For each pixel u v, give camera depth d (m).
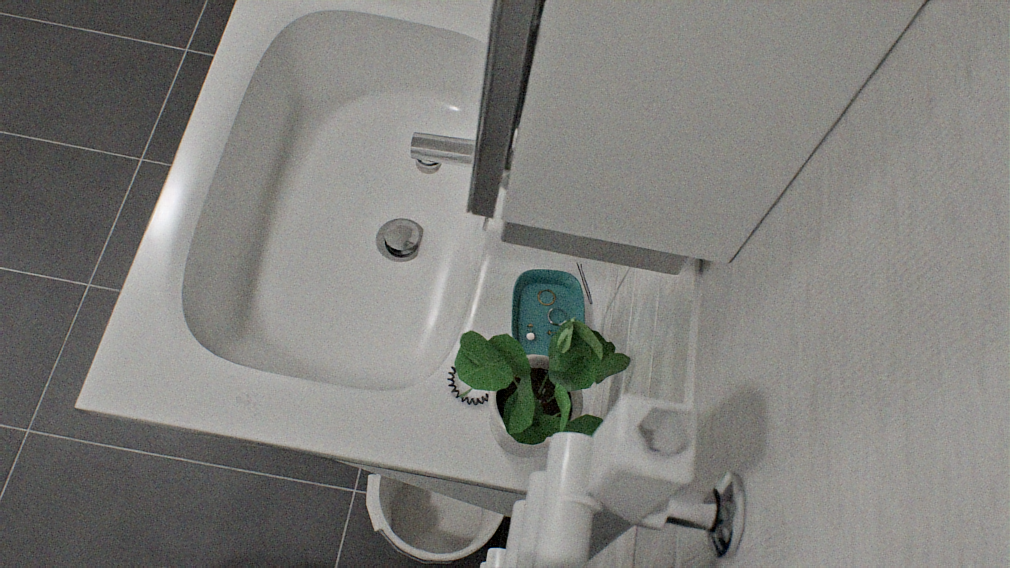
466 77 1.130
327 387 0.873
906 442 0.270
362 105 1.154
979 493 0.228
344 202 1.100
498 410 0.797
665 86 0.377
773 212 0.444
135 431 1.686
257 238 1.056
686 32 0.347
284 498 1.660
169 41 2.075
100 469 1.651
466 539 1.655
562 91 0.391
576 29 0.355
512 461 0.858
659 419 0.324
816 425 0.340
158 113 1.989
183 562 1.596
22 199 1.868
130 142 1.951
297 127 1.127
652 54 0.361
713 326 0.511
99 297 1.793
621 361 0.710
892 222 0.310
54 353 1.735
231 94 1.007
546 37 0.362
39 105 1.968
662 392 0.593
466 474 0.848
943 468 0.247
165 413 0.846
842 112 0.374
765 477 0.382
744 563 0.388
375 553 1.634
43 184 1.887
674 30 0.347
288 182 1.097
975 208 0.258
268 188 1.083
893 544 0.266
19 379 1.707
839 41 0.339
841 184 0.363
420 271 1.068
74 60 2.027
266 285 1.037
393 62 1.134
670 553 0.498
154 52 2.058
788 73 0.358
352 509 1.663
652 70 0.369
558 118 0.408
